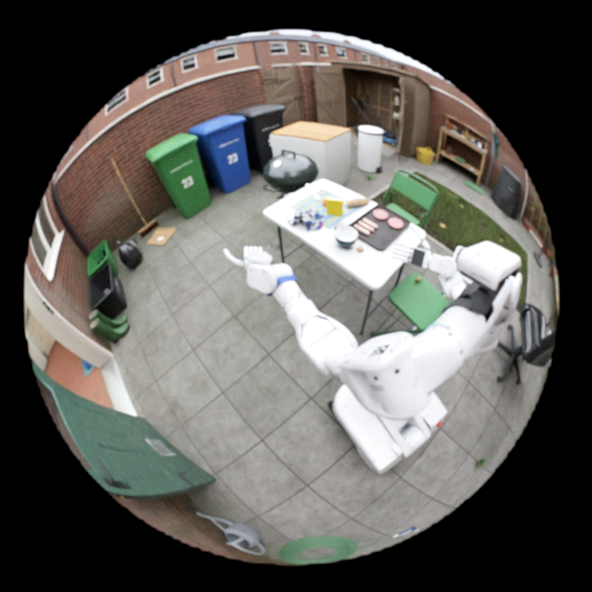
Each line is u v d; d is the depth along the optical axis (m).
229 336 1.793
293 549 0.765
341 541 0.783
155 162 1.909
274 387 1.545
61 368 1.695
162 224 2.802
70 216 1.768
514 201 2.064
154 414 1.463
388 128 3.810
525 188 1.780
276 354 1.678
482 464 0.835
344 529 0.878
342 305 1.841
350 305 1.833
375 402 0.421
